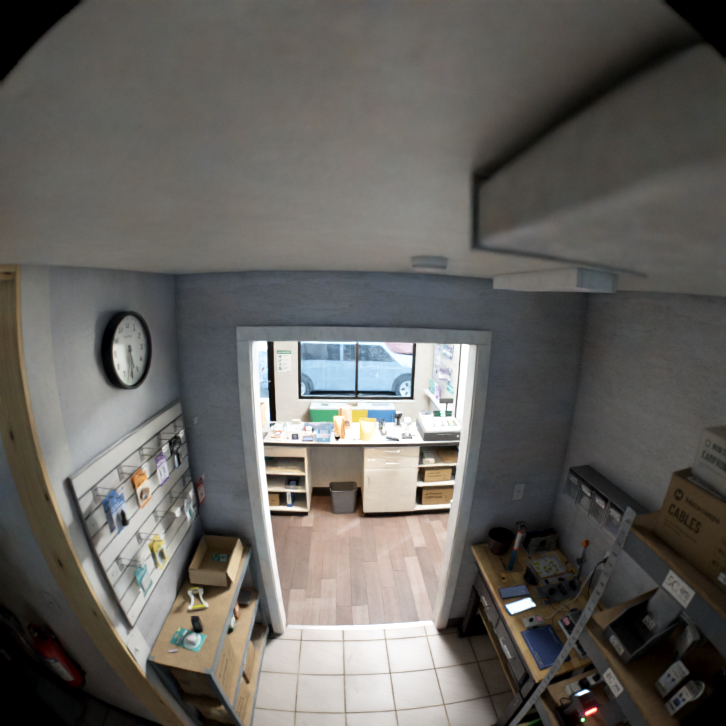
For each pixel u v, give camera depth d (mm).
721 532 452
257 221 526
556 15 79
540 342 1782
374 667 1834
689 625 555
